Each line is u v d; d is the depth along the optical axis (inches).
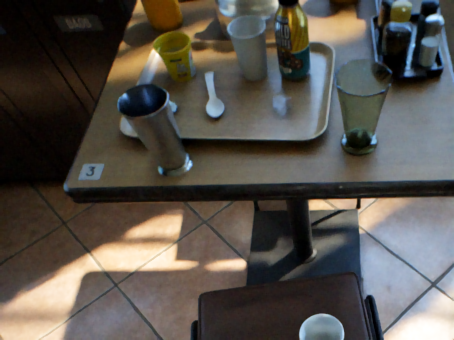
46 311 53.60
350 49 29.32
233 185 23.99
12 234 59.71
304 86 27.46
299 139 24.43
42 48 41.92
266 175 24.21
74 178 24.84
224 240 57.50
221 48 29.53
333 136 25.42
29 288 55.34
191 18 32.07
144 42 30.90
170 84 28.22
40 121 50.74
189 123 26.33
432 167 23.88
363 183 23.60
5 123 50.93
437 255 54.65
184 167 24.47
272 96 27.15
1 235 59.72
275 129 25.71
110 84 28.80
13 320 53.22
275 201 60.18
